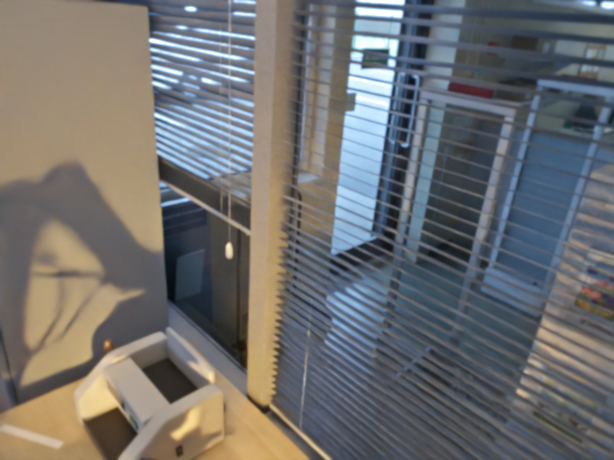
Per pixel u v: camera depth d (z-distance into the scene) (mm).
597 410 919
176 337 1131
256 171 977
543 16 548
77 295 1239
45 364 1246
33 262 1130
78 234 1182
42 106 1025
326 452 1076
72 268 1203
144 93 1170
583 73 4923
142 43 1124
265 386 1194
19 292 1132
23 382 1221
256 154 962
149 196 1281
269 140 921
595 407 920
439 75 656
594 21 516
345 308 3220
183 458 1020
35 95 1008
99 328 1320
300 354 1056
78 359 1309
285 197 956
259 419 1165
